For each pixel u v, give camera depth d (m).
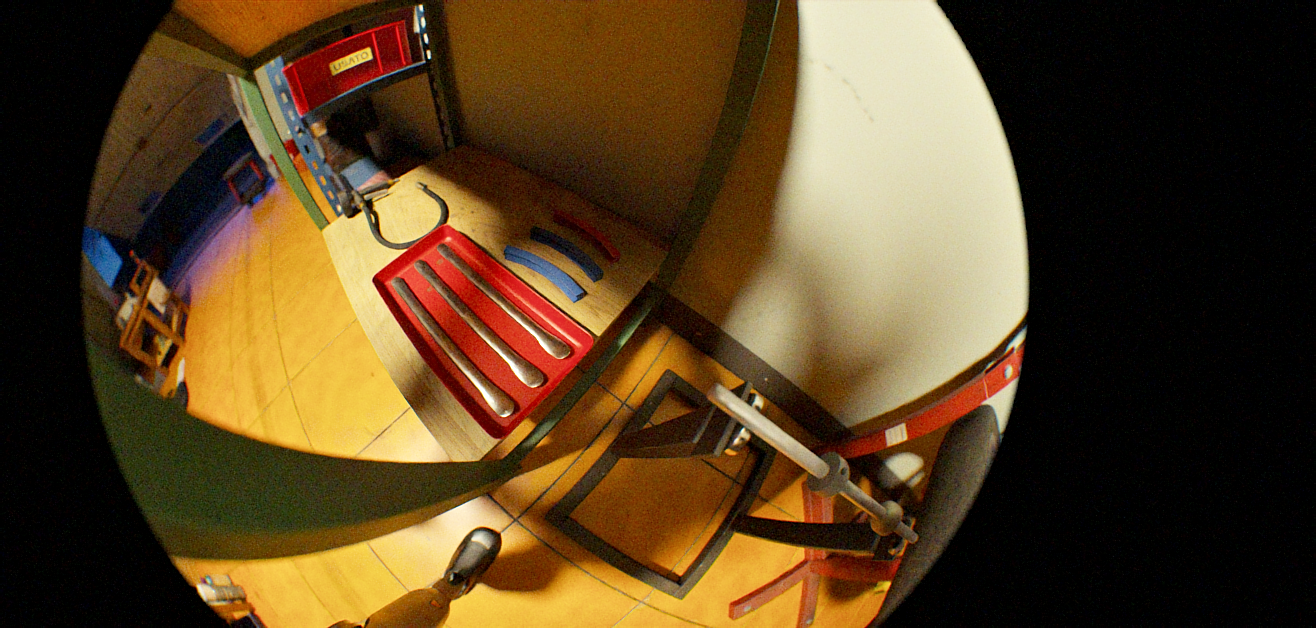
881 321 0.205
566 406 0.384
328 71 0.378
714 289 0.463
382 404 0.512
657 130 0.351
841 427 0.333
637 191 0.458
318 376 0.533
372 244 0.471
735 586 0.226
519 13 0.326
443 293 0.386
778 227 0.301
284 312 0.648
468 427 0.284
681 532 0.346
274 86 0.258
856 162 0.159
